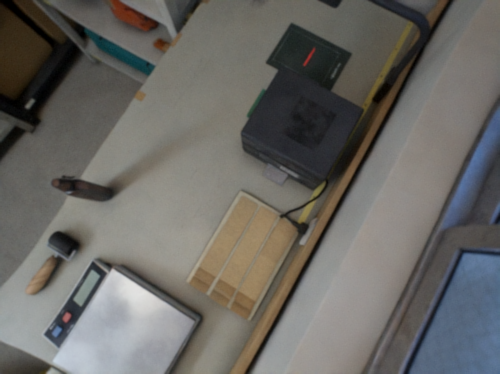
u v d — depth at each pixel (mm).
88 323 682
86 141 1690
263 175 780
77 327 681
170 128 805
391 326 414
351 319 429
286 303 679
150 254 752
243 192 768
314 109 657
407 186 459
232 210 760
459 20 583
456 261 380
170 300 704
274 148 644
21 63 1539
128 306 688
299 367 418
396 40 843
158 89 824
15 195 1642
